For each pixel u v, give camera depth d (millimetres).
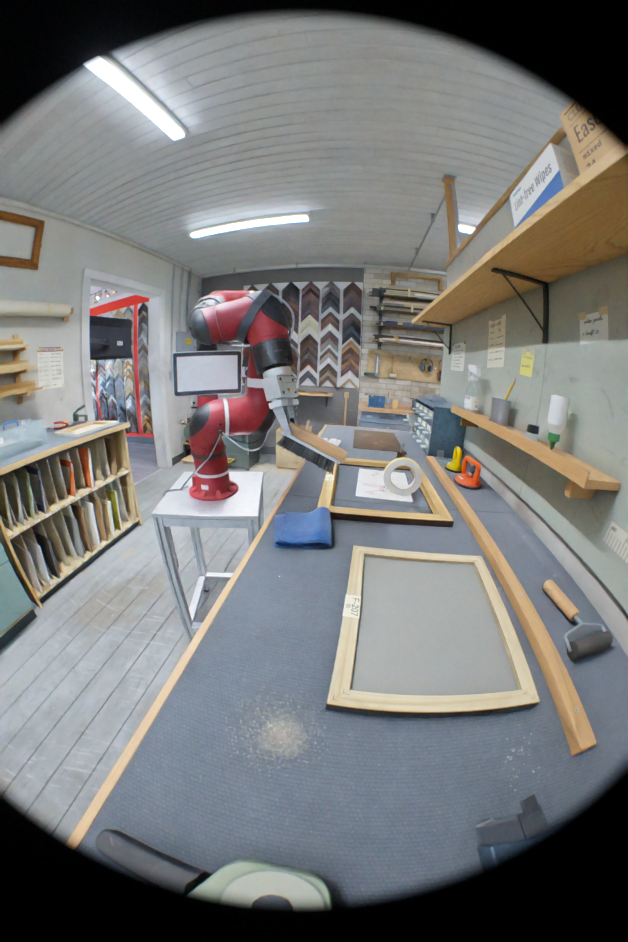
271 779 171
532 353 633
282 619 406
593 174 106
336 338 3493
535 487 622
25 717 500
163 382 3173
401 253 2603
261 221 1976
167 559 1005
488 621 355
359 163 1162
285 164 1215
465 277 658
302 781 170
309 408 3896
